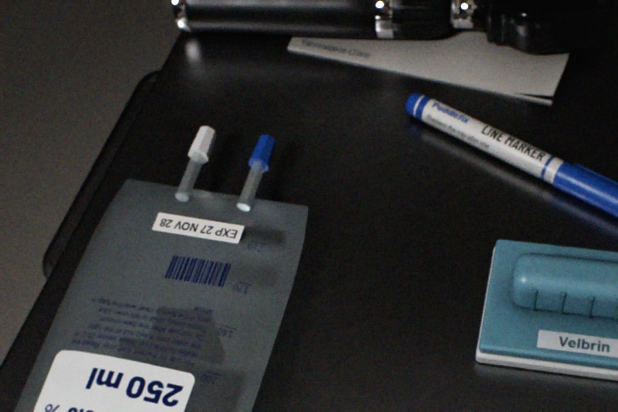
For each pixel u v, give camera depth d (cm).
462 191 50.9
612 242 48.6
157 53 187.6
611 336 44.8
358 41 56.1
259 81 55.7
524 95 53.1
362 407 45.9
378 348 47.2
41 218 172.4
